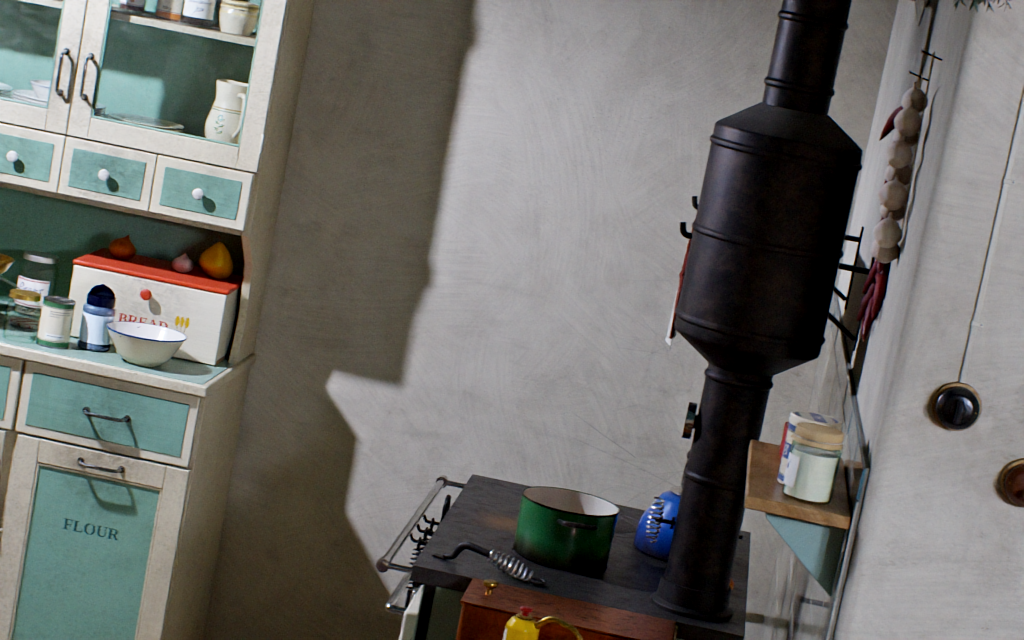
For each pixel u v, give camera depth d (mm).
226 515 5971
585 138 5736
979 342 3460
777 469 3802
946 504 3499
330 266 5852
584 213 5762
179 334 5556
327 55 5780
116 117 5666
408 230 5817
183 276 5676
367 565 5947
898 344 3492
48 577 5526
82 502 5492
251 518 5965
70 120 5547
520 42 5722
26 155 5568
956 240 3443
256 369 5910
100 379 5438
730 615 4407
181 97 5823
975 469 3486
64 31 5519
